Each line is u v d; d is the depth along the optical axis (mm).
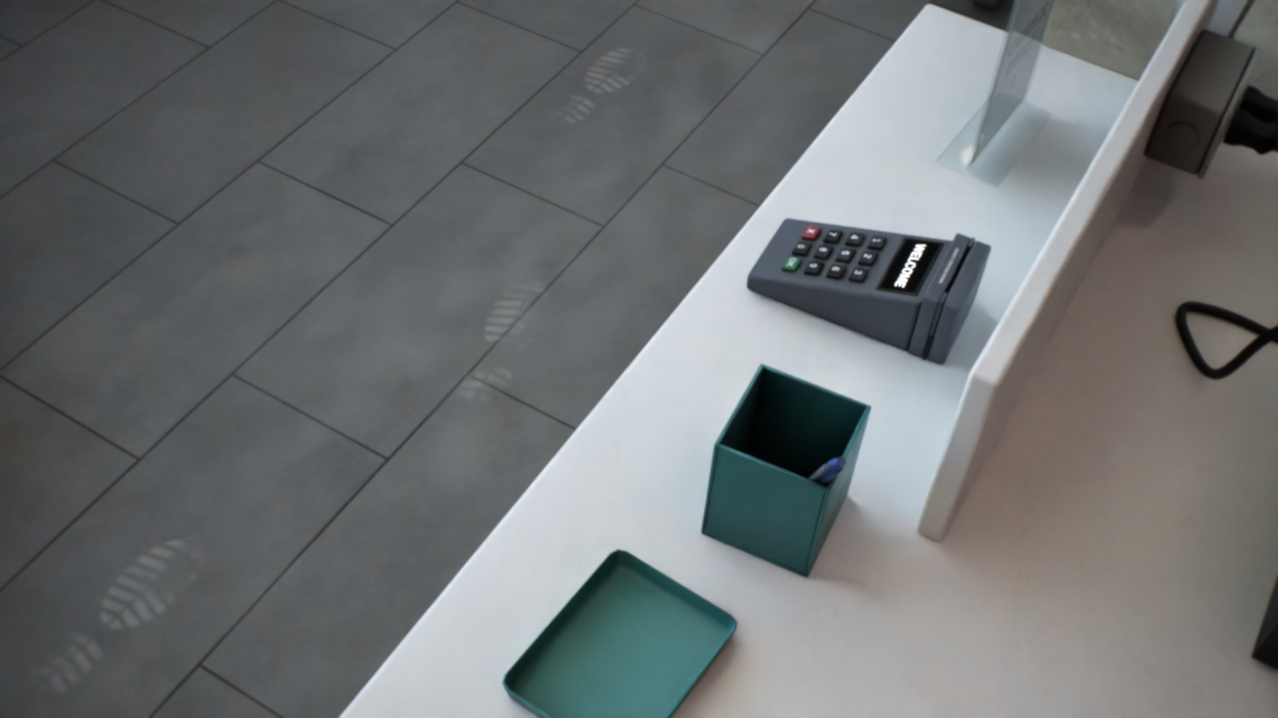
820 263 1114
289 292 2304
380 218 2435
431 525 2010
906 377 1085
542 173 2537
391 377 2193
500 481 2069
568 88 2708
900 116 1305
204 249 2361
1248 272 1188
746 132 2647
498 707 879
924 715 891
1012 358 873
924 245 1109
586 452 1019
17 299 2261
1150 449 1049
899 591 953
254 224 2408
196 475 2046
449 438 2118
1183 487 1027
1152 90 1070
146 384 2156
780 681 902
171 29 2773
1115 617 948
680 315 1117
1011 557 977
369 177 2505
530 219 2453
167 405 2131
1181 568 978
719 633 921
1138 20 1437
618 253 2407
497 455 2101
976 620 941
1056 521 1000
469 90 2688
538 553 958
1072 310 1145
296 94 2653
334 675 1841
